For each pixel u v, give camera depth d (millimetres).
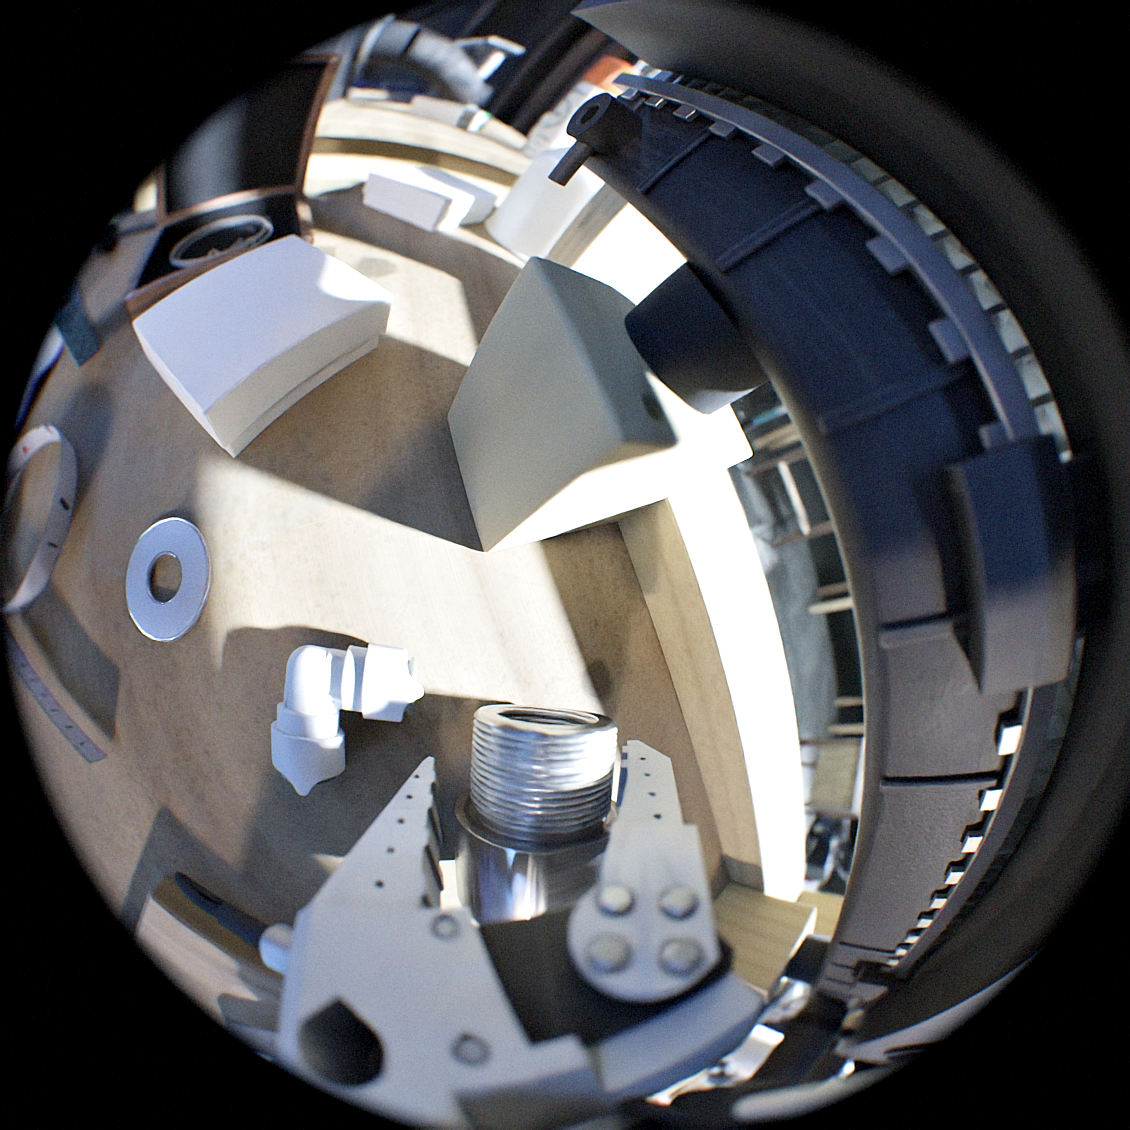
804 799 2211
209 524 55
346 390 96
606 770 80
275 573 72
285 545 75
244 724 52
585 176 118
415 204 108
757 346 52
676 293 57
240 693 54
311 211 69
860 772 1090
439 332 129
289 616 72
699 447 77
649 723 155
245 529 65
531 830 63
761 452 3063
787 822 171
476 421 101
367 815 69
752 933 106
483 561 122
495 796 67
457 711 101
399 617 97
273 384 60
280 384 64
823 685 2941
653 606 169
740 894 148
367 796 72
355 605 88
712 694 151
